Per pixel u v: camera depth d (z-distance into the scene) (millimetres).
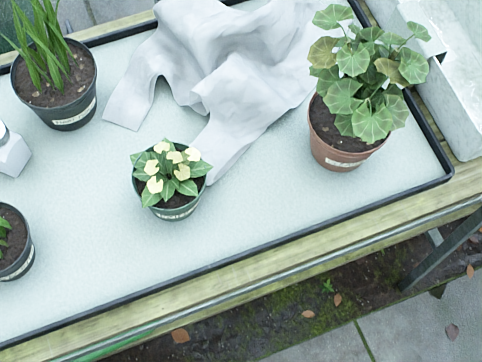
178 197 837
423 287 1704
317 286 1693
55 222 896
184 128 963
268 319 1657
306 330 1648
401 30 964
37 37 807
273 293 1685
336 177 939
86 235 890
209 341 1629
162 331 1284
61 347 839
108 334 848
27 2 1273
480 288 1708
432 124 995
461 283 1712
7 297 851
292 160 948
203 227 901
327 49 771
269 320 1655
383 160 953
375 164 950
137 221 901
